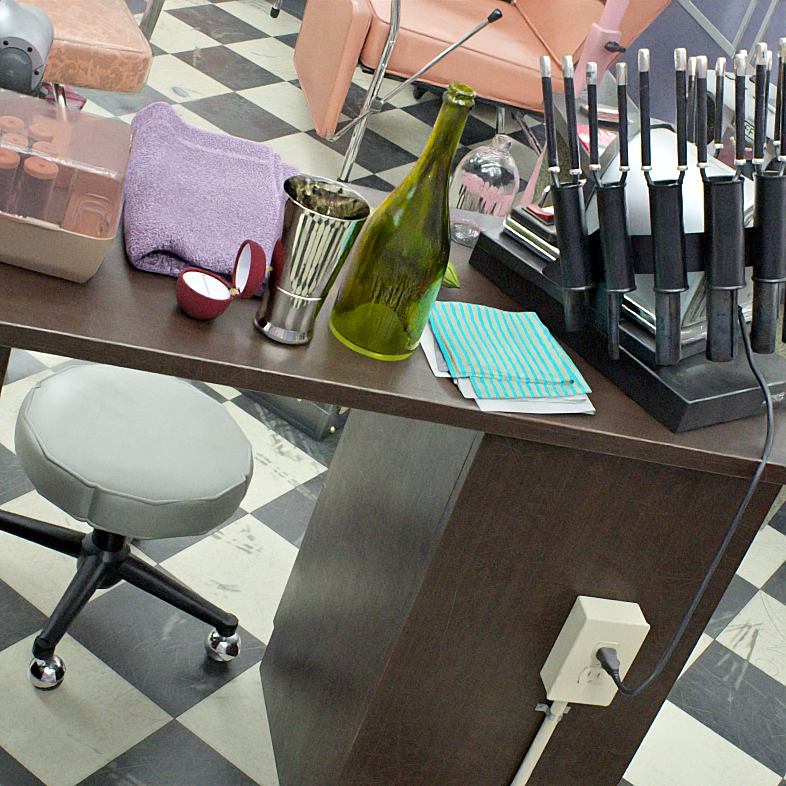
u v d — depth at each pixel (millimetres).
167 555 2480
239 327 1594
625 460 1735
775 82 4120
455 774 1962
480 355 1674
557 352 1721
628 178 1770
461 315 1729
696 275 1724
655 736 2500
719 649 2763
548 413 1657
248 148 1898
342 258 1556
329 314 1680
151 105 1868
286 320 1582
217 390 2931
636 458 1691
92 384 2203
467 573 1781
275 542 2602
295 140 4047
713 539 1826
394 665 1838
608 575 1824
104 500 2024
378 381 1596
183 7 4622
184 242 1624
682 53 1608
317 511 2187
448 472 1755
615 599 1848
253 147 1905
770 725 2623
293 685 2156
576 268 1725
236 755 2164
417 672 1851
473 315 1737
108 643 2266
